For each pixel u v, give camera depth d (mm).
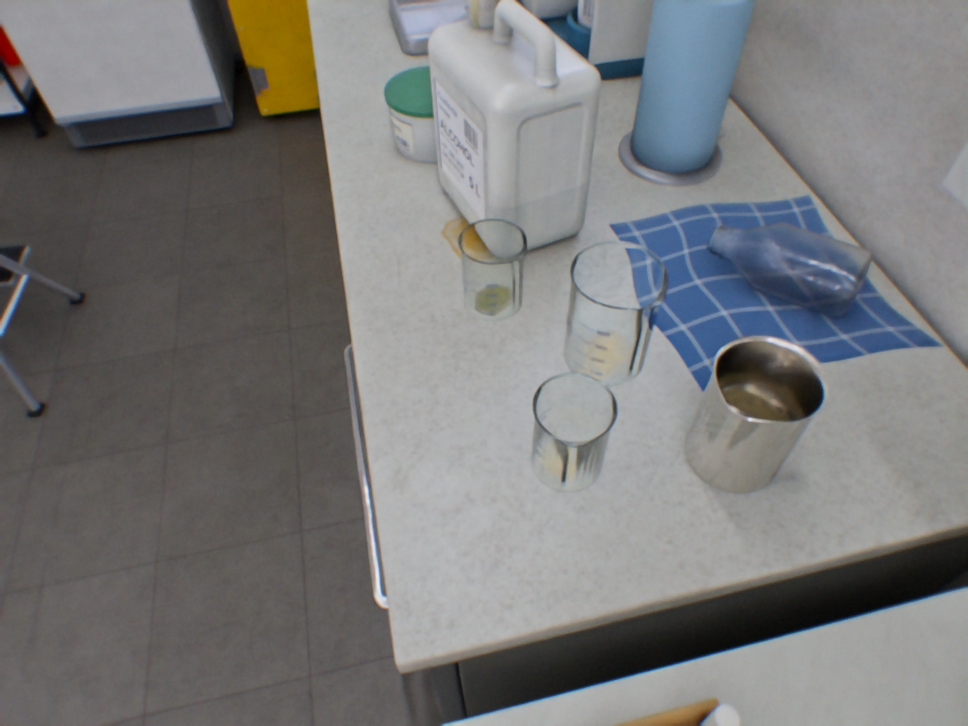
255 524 1592
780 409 634
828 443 667
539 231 816
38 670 1389
